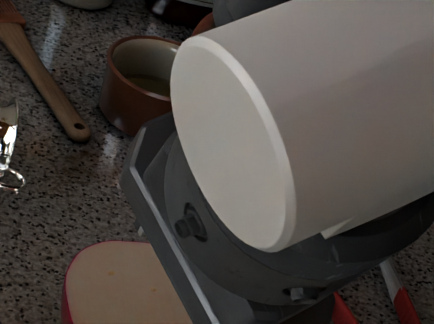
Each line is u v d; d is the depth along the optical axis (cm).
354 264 41.6
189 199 44.4
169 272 54.2
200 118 36.0
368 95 33.4
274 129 32.4
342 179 33.6
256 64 32.9
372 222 41.2
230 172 35.5
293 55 33.3
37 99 96.3
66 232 84.5
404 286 90.9
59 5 109.0
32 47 100.5
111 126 96.4
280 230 34.0
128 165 53.6
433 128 34.6
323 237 40.7
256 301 46.8
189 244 46.0
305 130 32.7
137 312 71.4
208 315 52.2
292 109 32.6
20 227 83.5
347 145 33.3
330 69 33.3
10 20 102.4
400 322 86.1
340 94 33.1
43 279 80.1
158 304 72.5
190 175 43.9
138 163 53.3
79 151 92.5
